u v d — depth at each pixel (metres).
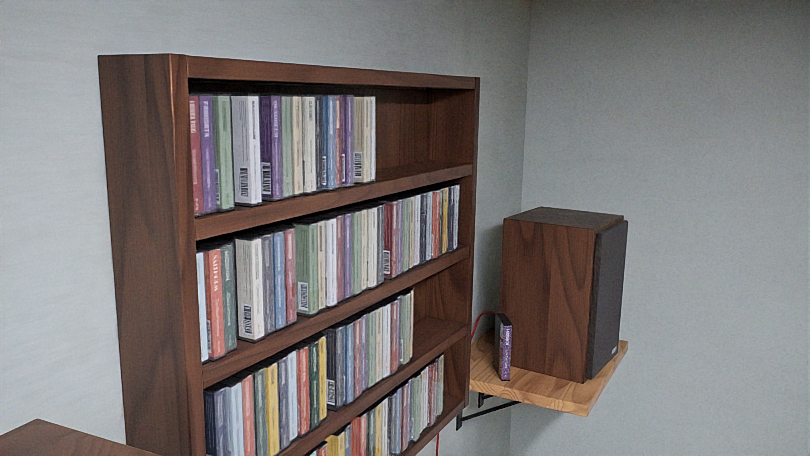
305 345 0.758
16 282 0.541
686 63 1.404
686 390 1.516
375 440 0.934
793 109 1.326
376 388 0.906
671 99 1.429
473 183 1.121
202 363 0.624
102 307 0.615
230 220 0.623
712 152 1.409
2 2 0.508
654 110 1.449
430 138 1.141
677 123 1.432
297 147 0.714
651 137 1.461
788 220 1.363
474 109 1.094
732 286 1.434
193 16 0.672
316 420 0.794
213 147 0.613
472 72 1.288
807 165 1.331
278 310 0.713
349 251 0.823
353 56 0.928
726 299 1.444
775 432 1.441
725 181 1.406
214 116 0.606
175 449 0.619
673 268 1.485
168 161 0.561
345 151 0.789
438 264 1.036
